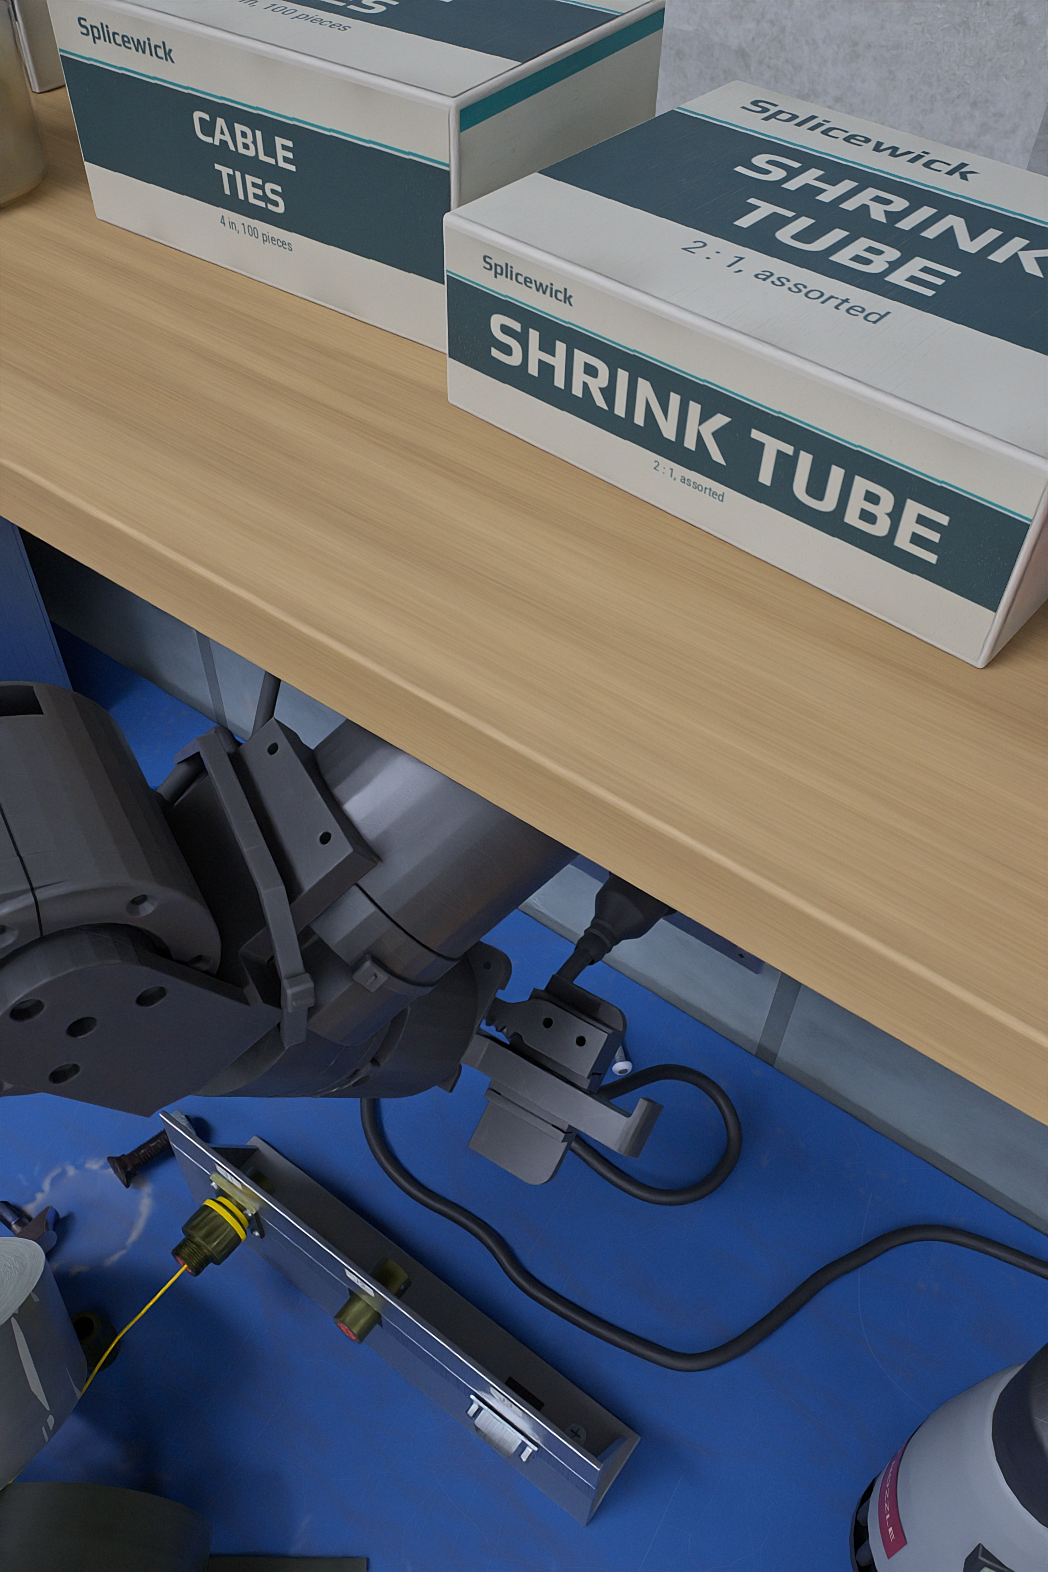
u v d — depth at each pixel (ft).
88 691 2.629
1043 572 0.772
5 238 1.150
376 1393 1.722
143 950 0.776
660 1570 1.590
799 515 0.810
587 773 0.721
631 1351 1.752
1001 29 1.017
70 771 0.800
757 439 0.798
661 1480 1.659
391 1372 1.741
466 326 0.915
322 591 0.824
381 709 0.800
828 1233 1.888
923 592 0.780
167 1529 1.393
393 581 0.833
